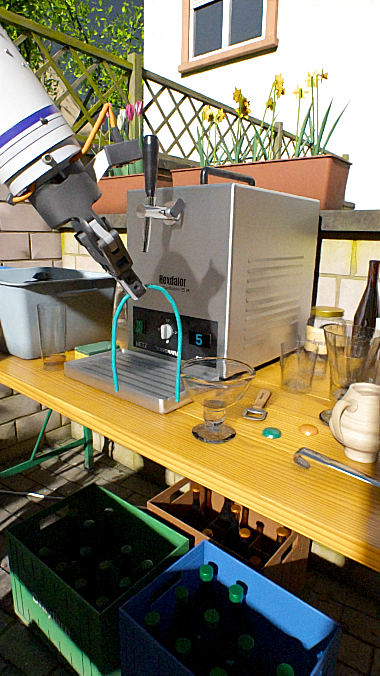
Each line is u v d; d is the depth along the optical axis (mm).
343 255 1124
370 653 1063
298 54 4965
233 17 5408
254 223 816
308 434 644
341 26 4599
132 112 1585
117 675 929
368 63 4493
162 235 876
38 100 404
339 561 1290
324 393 819
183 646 774
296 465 557
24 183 423
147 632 771
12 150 402
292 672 729
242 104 1335
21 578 1084
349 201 4890
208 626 832
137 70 2243
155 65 6399
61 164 438
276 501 480
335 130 4849
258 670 965
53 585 961
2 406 1876
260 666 958
